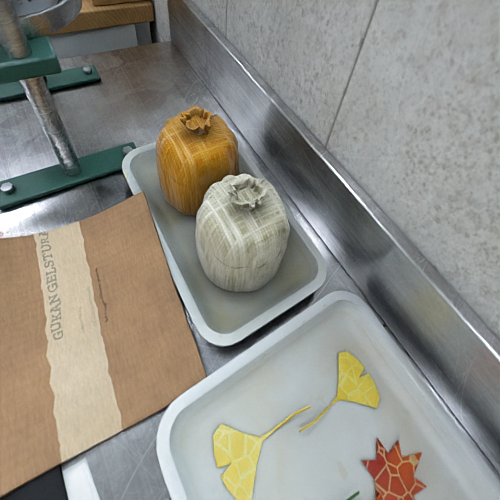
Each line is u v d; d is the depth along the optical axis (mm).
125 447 253
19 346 273
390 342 312
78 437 245
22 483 226
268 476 253
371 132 291
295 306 340
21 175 375
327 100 325
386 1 237
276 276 352
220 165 327
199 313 298
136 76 523
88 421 252
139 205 350
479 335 250
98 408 258
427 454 277
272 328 323
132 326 294
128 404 264
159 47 581
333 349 316
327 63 308
